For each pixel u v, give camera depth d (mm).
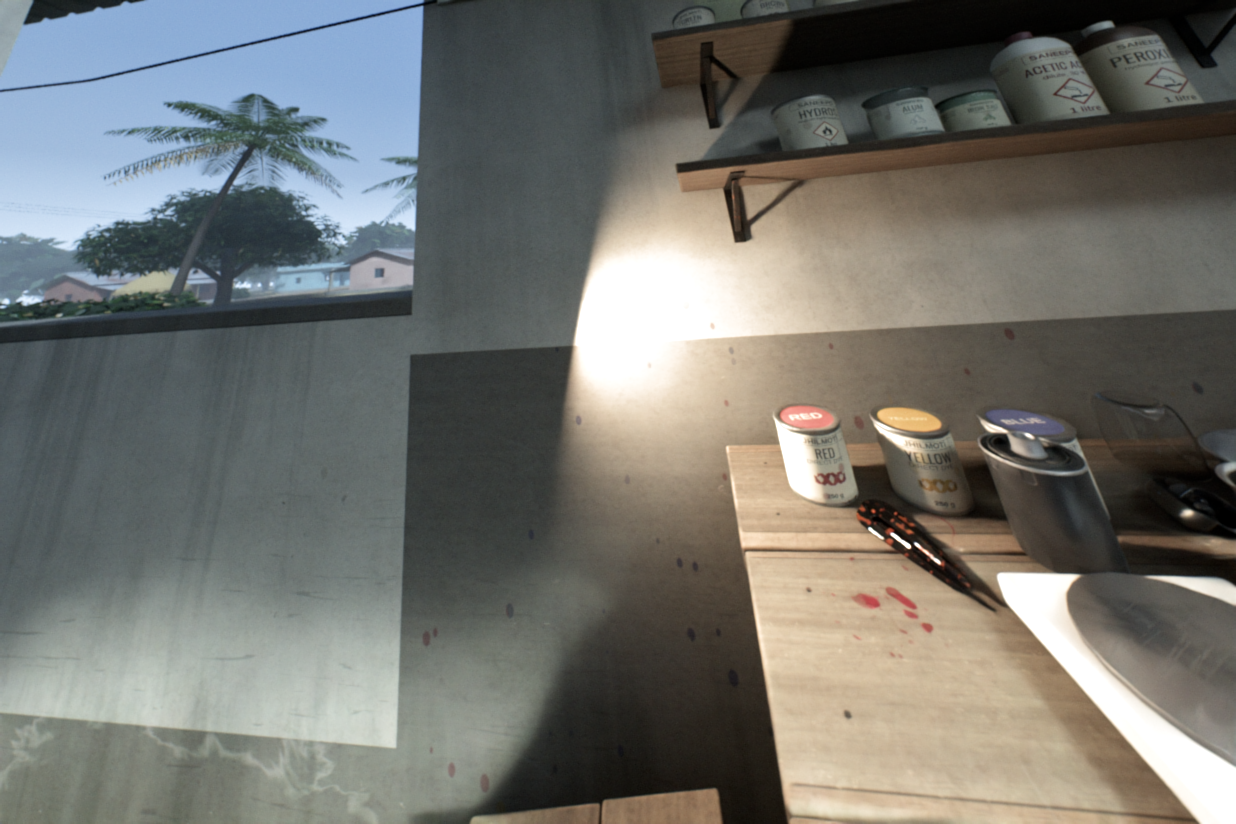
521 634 598
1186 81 544
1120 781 214
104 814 615
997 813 206
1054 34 734
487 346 732
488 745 566
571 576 609
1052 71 572
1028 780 217
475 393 711
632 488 630
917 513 428
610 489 635
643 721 548
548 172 816
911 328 634
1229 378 555
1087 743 231
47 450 812
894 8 603
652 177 777
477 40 949
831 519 430
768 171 609
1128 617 270
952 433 586
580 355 702
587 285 736
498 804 546
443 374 730
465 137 874
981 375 601
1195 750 205
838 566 369
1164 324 584
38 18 2243
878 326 642
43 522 769
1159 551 356
